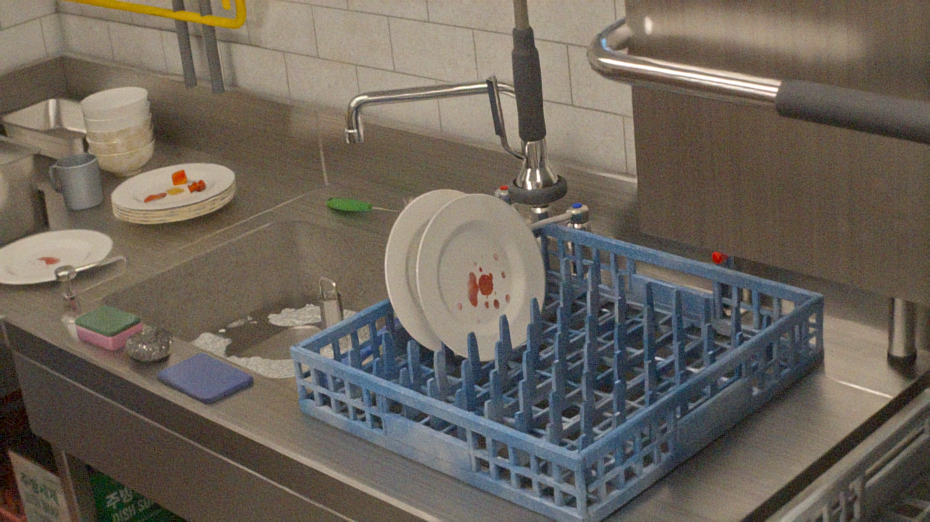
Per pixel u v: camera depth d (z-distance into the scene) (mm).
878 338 2121
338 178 2871
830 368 2059
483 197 2161
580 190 2440
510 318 2177
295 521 2028
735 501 1793
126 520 2778
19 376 2503
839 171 1257
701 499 1806
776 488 1808
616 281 2211
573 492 1757
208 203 2786
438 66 2606
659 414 1824
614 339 2071
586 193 2433
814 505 1601
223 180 2859
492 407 1915
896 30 1170
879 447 1681
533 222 2432
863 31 1192
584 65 2372
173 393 2155
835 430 1912
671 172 1388
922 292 1239
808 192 1287
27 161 2797
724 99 1228
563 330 2144
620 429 1778
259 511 2087
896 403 1977
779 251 1332
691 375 2035
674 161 1381
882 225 1245
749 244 1353
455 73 2583
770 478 1829
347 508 1919
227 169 2909
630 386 2026
